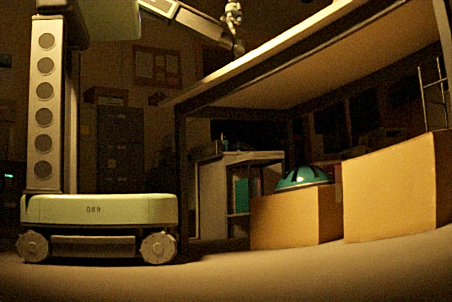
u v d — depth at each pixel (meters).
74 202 1.623
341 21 1.444
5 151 4.884
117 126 4.759
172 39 6.153
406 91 6.873
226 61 7.815
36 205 1.637
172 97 2.272
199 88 2.102
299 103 2.446
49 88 1.834
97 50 5.724
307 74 1.980
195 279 1.059
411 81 6.815
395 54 1.807
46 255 1.564
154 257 1.523
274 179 3.926
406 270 0.587
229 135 11.439
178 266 1.459
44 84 1.843
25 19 5.549
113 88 5.178
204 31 2.272
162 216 1.595
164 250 1.530
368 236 1.296
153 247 1.536
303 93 2.263
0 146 4.886
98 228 1.616
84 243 1.556
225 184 3.746
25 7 5.587
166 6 2.317
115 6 2.078
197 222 3.865
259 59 1.781
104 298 0.812
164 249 1.532
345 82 2.135
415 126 6.539
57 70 1.861
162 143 5.001
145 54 5.918
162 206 1.611
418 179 1.154
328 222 1.658
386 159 1.316
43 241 1.582
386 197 1.268
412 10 1.411
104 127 4.707
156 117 5.657
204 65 7.967
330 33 1.484
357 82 2.095
